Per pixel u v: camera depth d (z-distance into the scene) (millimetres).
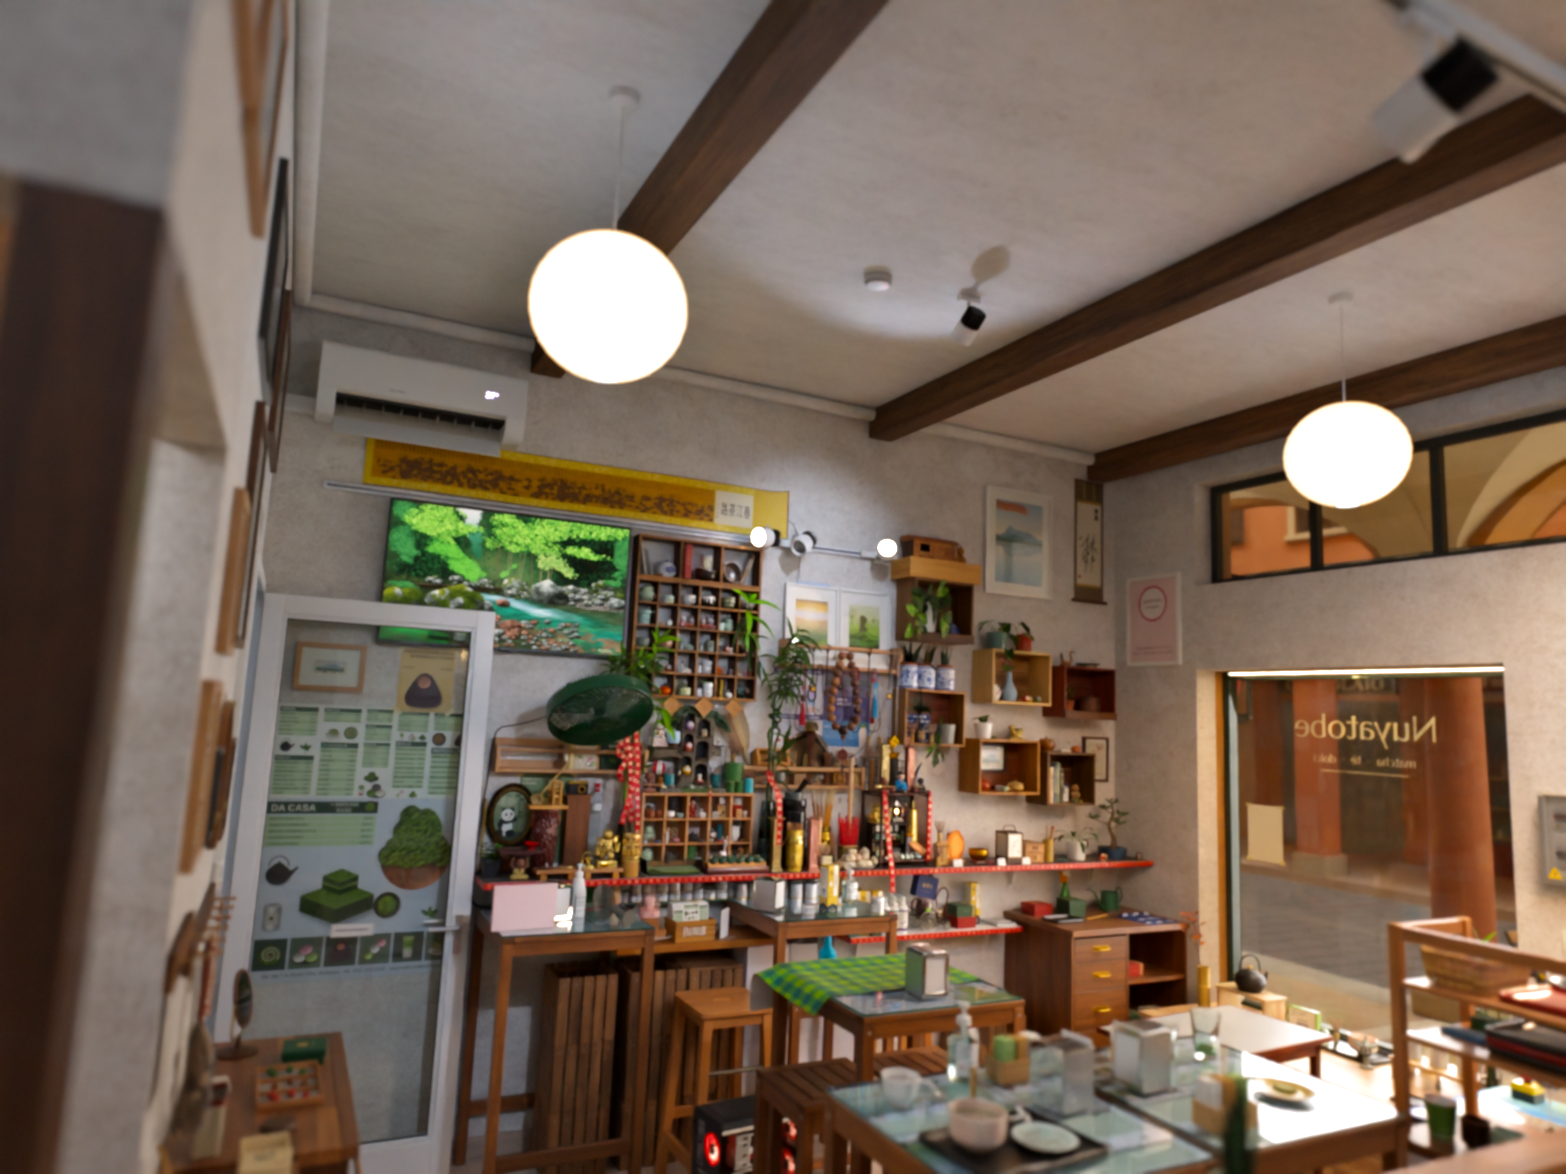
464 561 4372
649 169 3139
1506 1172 1731
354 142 3062
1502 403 4268
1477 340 4167
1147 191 3136
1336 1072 4311
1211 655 5488
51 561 877
